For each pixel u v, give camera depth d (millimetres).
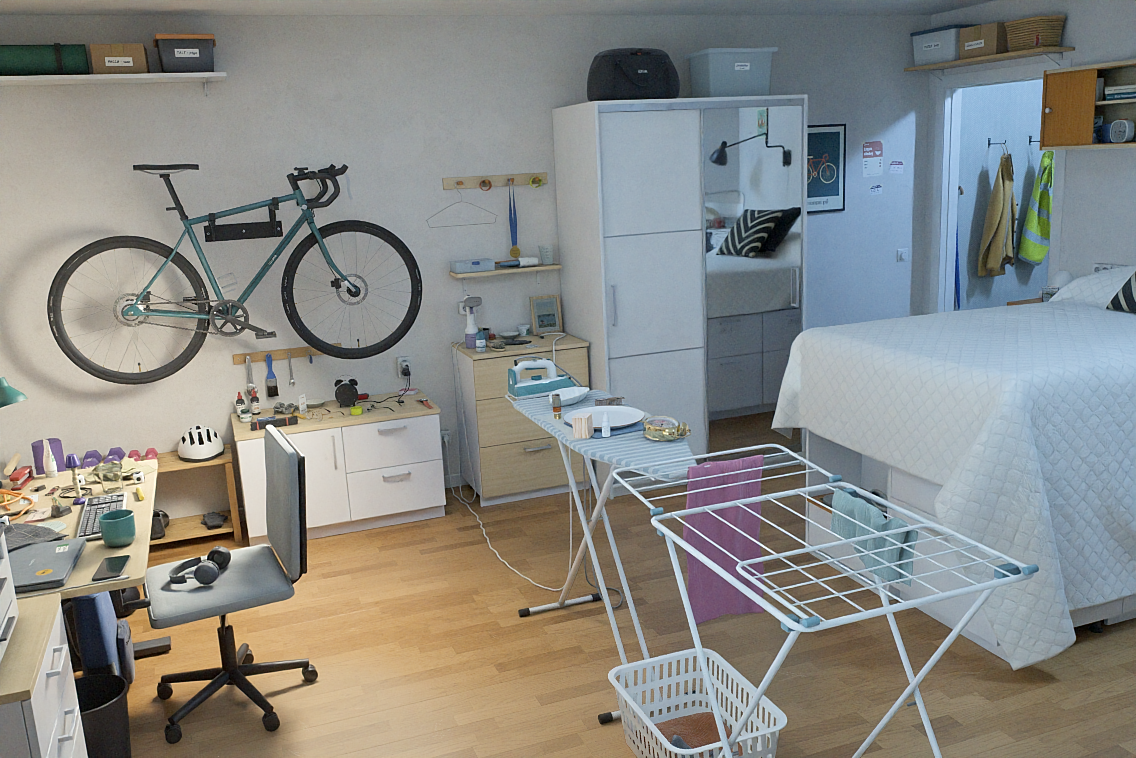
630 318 5047
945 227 6164
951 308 6302
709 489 2443
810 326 6132
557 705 3250
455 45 5050
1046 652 3186
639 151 4890
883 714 3104
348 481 4774
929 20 6010
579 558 3643
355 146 4972
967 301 6526
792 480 5319
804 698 3217
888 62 5966
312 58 4822
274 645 3761
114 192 4630
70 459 3200
